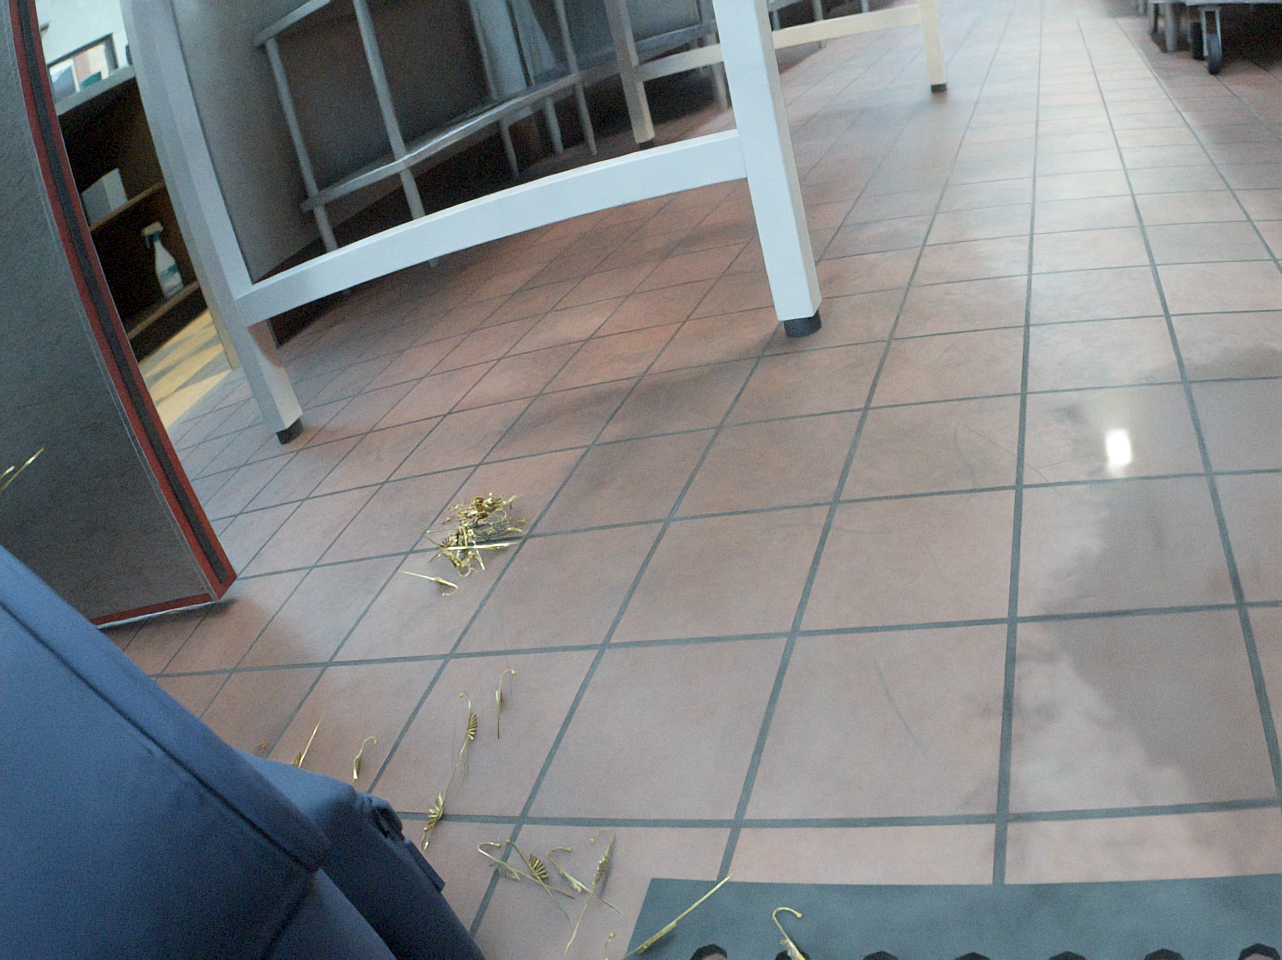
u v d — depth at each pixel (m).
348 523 0.853
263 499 0.961
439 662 0.640
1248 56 2.298
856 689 0.564
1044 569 0.630
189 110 0.812
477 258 1.689
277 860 0.262
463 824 0.512
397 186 1.973
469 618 0.679
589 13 2.896
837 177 1.591
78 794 0.187
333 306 1.732
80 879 0.181
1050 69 2.327
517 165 2.536
